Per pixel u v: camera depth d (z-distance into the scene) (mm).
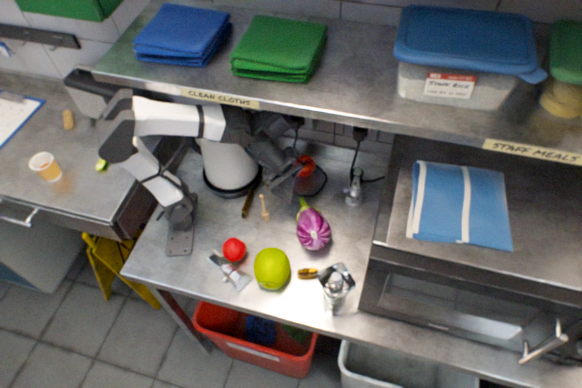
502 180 833
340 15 898
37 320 1970
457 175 838
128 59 857
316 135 1227
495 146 699
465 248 767
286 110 772
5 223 1684
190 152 1318
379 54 826
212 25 854
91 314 1974
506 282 729
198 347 1751
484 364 924
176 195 1014
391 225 802
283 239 1126
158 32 850
